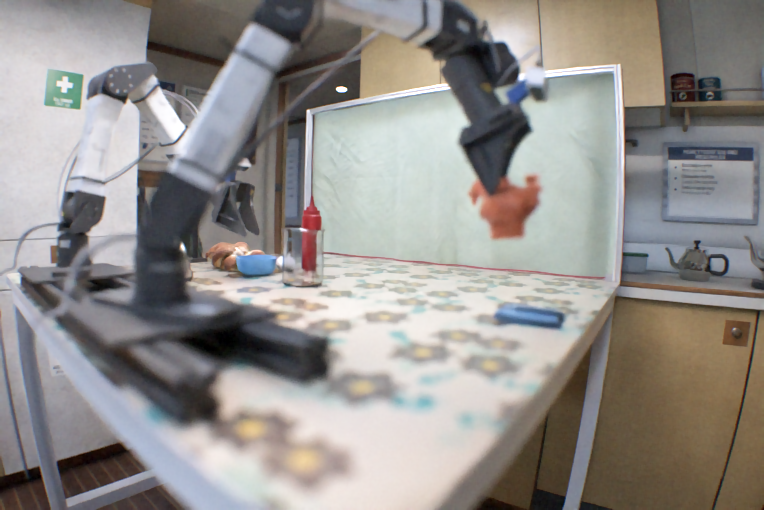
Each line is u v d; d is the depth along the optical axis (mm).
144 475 1166
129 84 735
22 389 1248
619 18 1194
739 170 1220
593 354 1040
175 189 423
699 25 1261
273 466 241
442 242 1377
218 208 909
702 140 1305
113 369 358
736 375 884
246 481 223
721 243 1284
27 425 1253
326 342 398
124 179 1559
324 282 978
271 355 408
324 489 221
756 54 1145
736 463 867
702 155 1300
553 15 1333
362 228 1591
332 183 1694
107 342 320
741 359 878
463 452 263
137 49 1533
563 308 717
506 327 593
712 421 918
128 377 332
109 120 728
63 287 568
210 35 2048
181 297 448
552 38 1345
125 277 696
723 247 1267
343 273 1137
